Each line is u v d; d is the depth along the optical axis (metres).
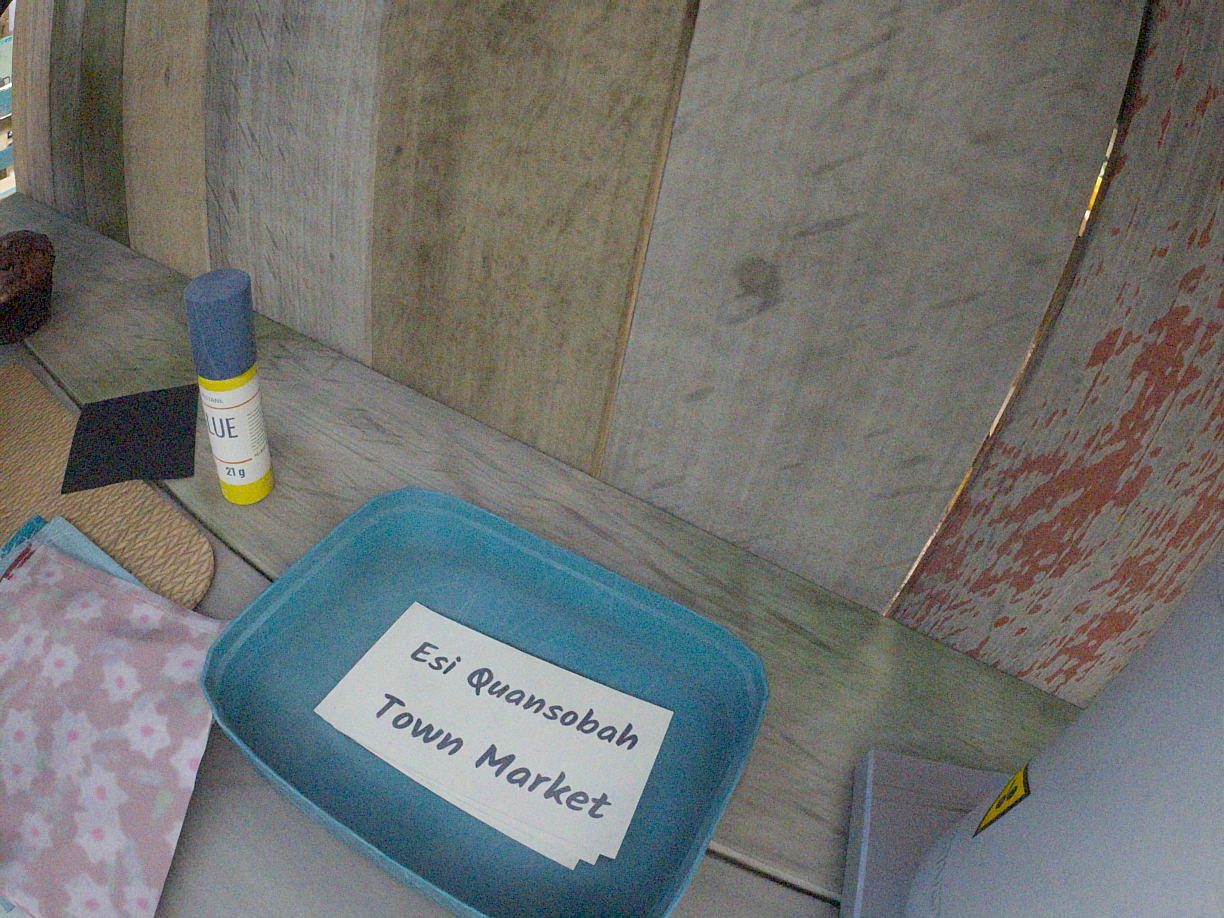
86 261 0.433
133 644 0.199
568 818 0.199
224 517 0.271
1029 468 0.241
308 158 0.329
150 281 0.418
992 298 0.217
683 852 0.194
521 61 0.251
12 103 0.510
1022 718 0.260
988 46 0.171
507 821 0.195
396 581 0.264
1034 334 0.216
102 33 0.359
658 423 0.315
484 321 0.332
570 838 0.194
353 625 0.244
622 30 0.227
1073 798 0.122
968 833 0.167
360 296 0.363
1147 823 0.095
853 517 0.291
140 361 0.344
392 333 0.366
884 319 0.242
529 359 0.331
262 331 0.387
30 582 0.198
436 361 0.361
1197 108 0.139
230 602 0.240
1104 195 0.178
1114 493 0.225
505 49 0.250
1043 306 0.208
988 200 0.200
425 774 0.201
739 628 0.281
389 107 0.290
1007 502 0.252
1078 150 0.174
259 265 0.394
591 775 0.213
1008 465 0.245
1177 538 0.216
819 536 0.305
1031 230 0.197
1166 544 0.220
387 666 0.230
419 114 0.285
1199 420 0.192
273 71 0.308
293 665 0.224
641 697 0.245
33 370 0.318
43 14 0.391
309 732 0.206
